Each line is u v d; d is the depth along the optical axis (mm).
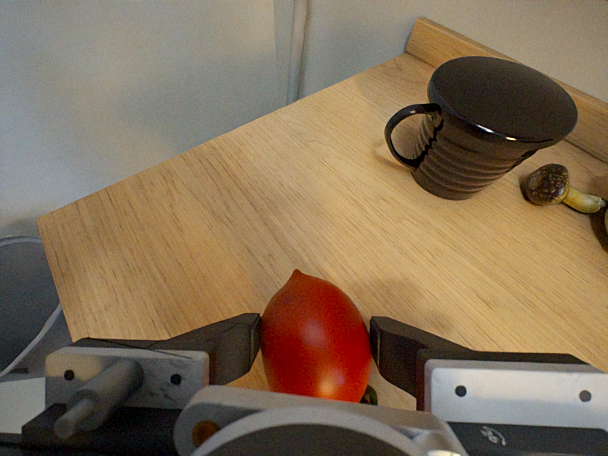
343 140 271
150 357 69
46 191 536
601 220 229
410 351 108
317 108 298
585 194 222
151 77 512
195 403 51
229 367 115
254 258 200
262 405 51
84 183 572
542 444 59
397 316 181
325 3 455
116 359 70
